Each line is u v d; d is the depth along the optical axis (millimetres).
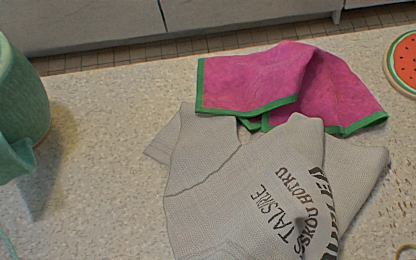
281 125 402
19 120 355
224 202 372
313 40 479
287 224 318
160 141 404
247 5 1404
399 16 1614
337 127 410
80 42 1382
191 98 435
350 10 1623
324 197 346
